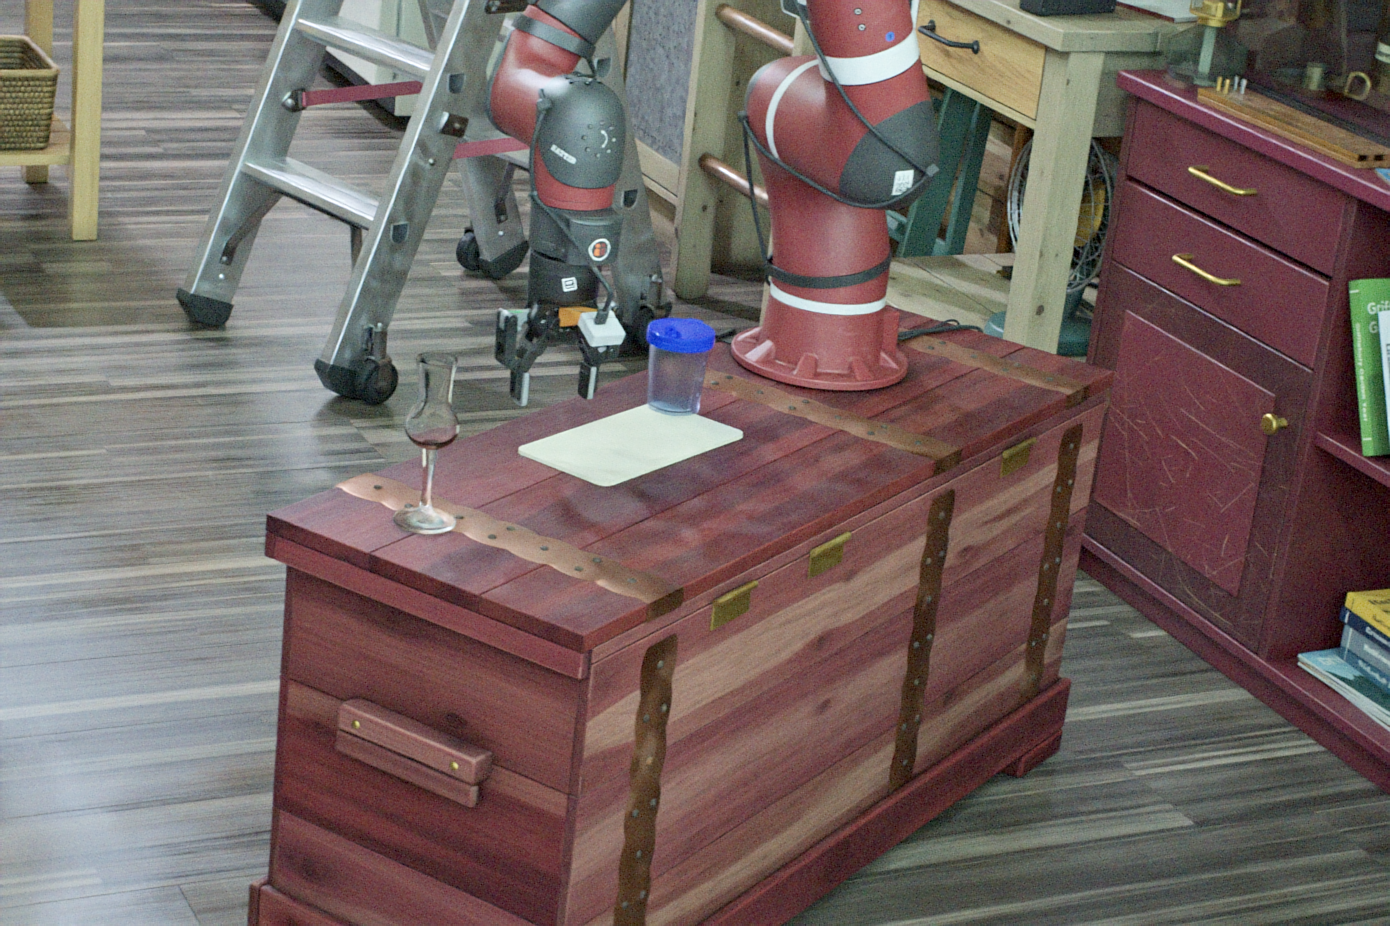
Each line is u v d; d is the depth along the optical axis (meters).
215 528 3.967
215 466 4.184
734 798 2.877
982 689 3.346
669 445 2.997
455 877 2.719
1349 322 3.577
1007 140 4.991
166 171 5.622
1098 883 3.270
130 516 3.975
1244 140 3.666
